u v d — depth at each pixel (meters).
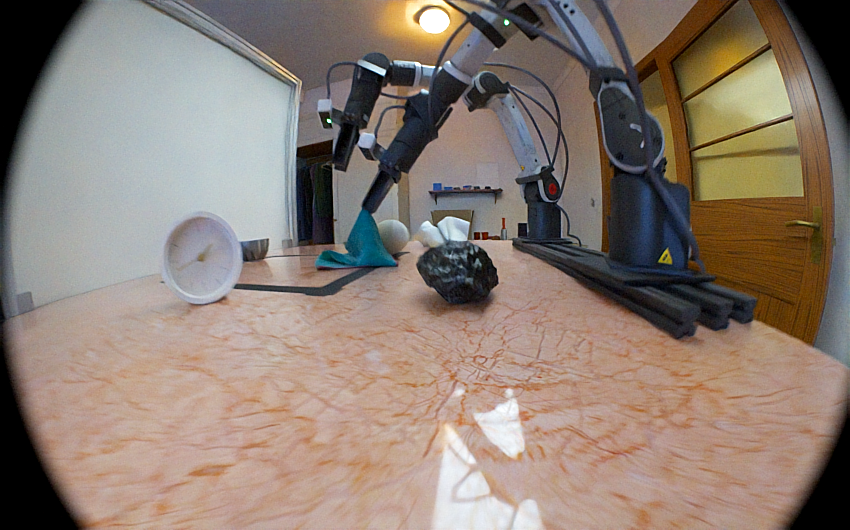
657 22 0.650
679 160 0.852
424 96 0.384
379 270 0.378
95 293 0.195
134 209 0.331
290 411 0.078
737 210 0.504
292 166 0.980
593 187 2.025
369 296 0.239
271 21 1.132
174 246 0.176
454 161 2.891
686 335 0.105
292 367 0.109
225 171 0.647
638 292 0.151
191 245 0.192
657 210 0.172
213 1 0.666
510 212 2.922
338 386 0.098
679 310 0.105
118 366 0.065
